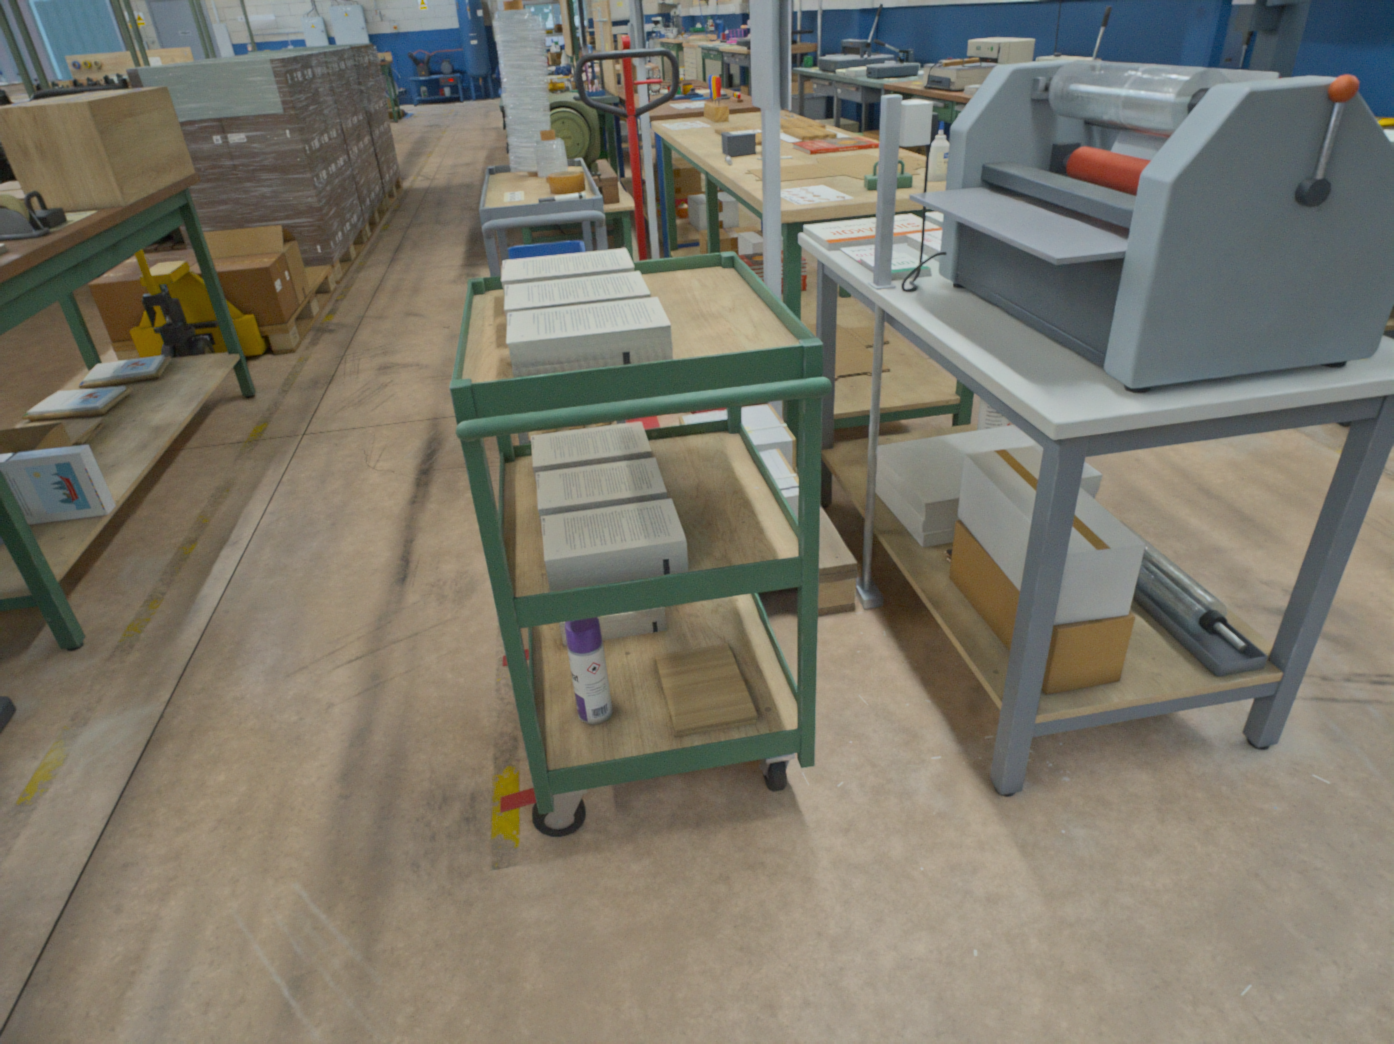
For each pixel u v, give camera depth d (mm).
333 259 5325
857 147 3219
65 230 2444
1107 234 1301
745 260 3931
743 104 4791
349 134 6307
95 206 2743
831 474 2590
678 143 3777
